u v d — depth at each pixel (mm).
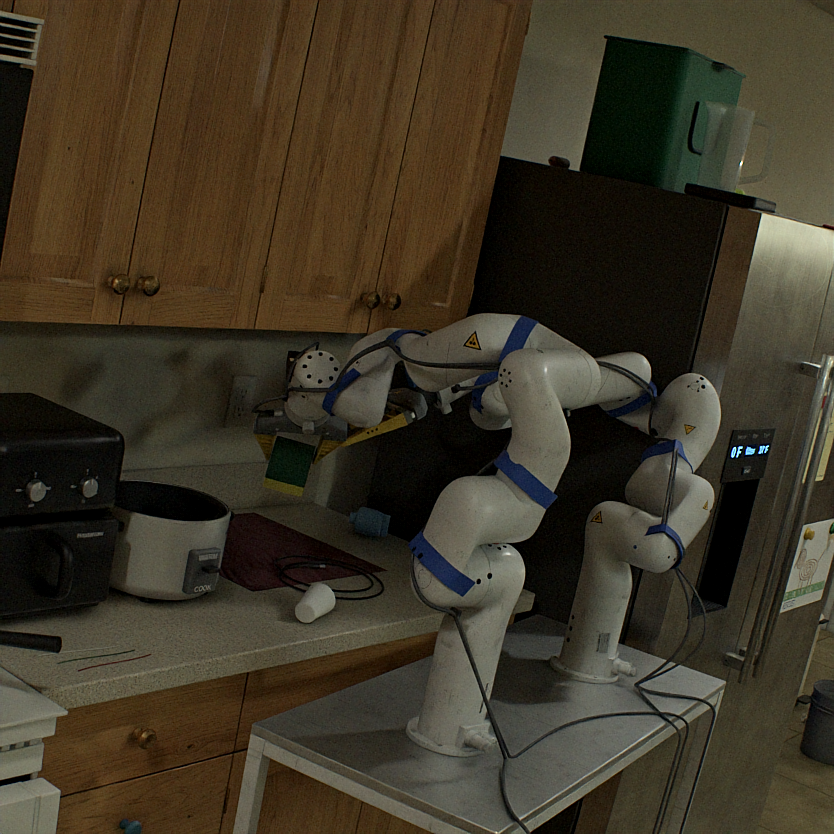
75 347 2632
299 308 2592
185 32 2201
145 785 2212
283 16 2360
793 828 4216
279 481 2441
